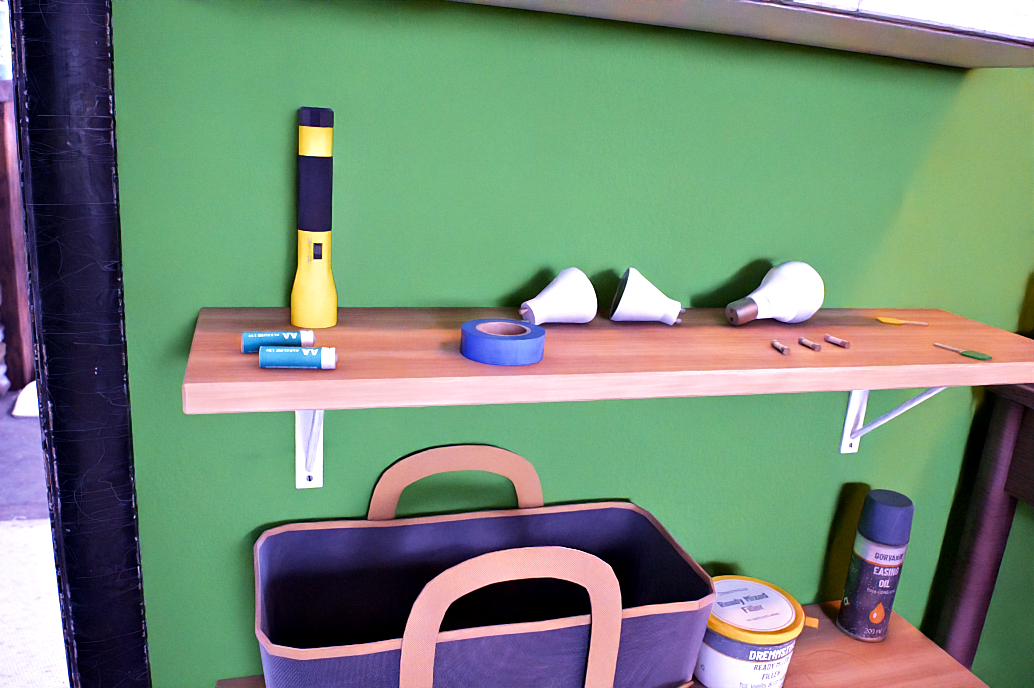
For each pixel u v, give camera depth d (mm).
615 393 595
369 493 783
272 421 735
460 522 800
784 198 827
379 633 800
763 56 777
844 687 846
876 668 880
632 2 610
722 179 801
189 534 742
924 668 884
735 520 926
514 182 740
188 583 755
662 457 872
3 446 2408
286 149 674
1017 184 914
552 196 754
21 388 2854
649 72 748
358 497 781
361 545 776
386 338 636
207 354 564
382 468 780
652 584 813
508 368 585
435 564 802
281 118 666
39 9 578
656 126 765
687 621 684
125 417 689
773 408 898
